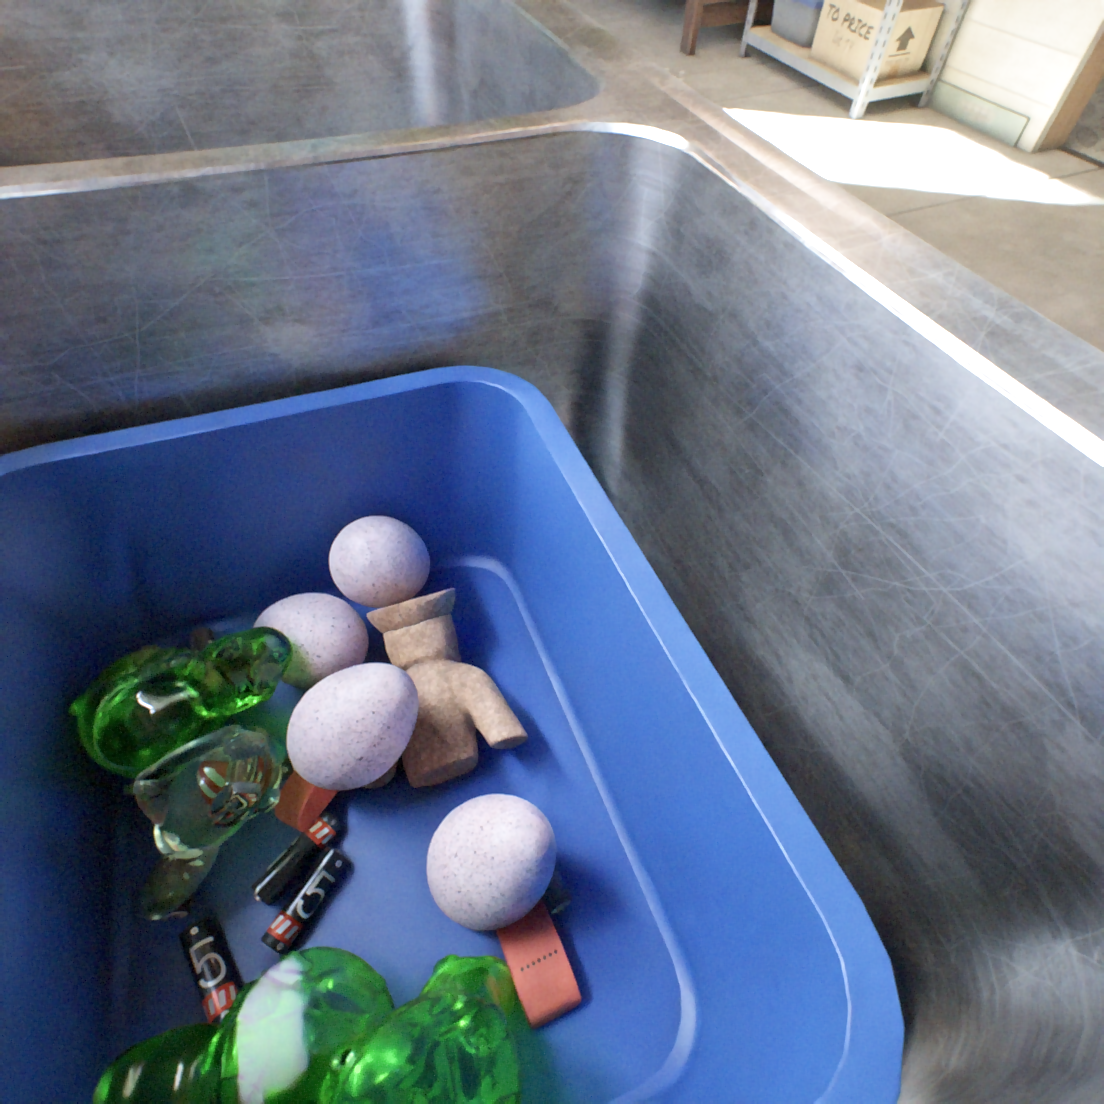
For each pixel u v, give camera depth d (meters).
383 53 0.664
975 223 2.246
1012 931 0.265
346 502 0.426
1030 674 0.231
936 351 0.233
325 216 0.337
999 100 2.641
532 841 0.299
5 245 0.303
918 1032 0.310
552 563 0.394
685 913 0.322
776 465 0.328
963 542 0.241
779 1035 0.237
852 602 0.301
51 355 0.338
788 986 0.239
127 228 0.313
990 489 0.227
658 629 0.283
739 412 0.345
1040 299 1.951
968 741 0.262
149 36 0.601
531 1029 0.317
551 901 0.339
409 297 0.380
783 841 0.229
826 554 0.309
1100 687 0.211
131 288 0.330
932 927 0.308
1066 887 0.239
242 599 0.450
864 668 0.305
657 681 0.292
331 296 0.365
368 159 0.327
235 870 0.359
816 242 0.275
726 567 0.394
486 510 0.463
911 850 0.307
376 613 0.402
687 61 3.296
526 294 0.405
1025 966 0.258
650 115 0.358
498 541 0.479
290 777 0.377
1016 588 0.227
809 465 0.306
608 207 0.379
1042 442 0.208
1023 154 2.584
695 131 0.345
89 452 0.349
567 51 0.431
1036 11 2.464
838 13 2.815
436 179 0.343
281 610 0.398
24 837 0.302
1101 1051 0.213
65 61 0.594
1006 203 2.333
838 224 0.281
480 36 0.560
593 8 3.854
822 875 0.223
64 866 0.320
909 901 0.318
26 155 0.627
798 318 0.291
